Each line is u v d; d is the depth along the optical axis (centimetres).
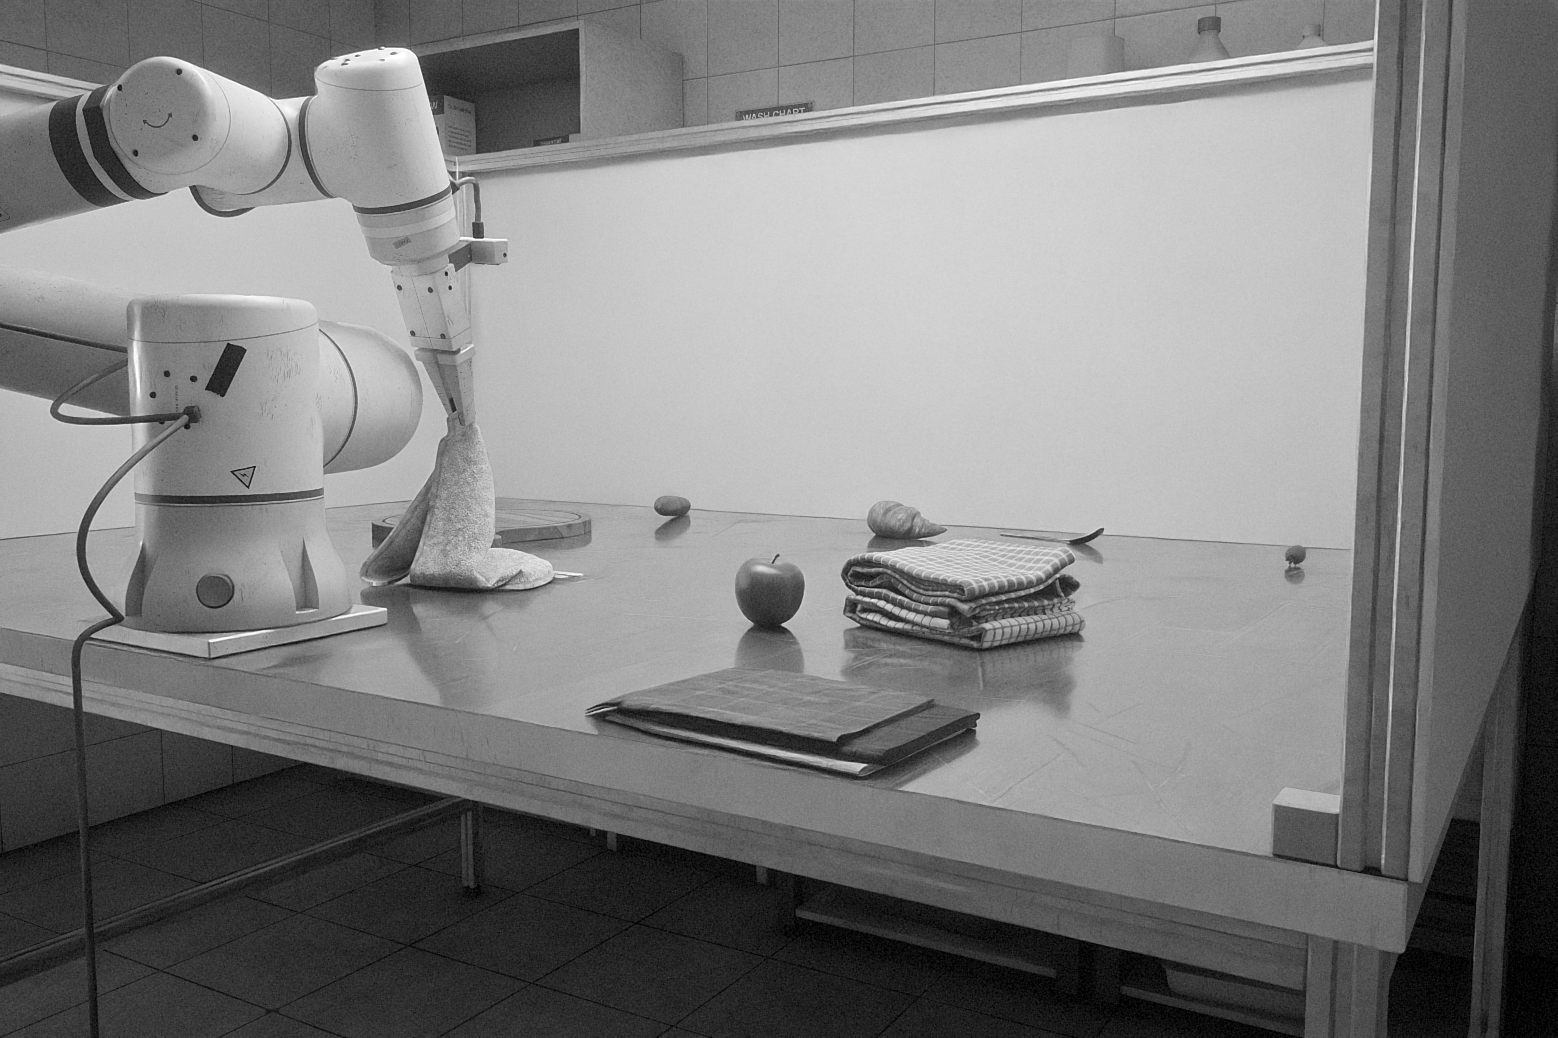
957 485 211.2
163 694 109.4
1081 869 67.9
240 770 350.2
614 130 301.7
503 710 90.9
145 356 111.3
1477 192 64.3
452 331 139.5
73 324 131.9
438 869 288.1
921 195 210.3
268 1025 217.9
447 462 147.7
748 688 90.3
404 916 262.6
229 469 111.8
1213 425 189.2
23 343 132.4
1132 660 107.8
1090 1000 227.0
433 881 281.1
